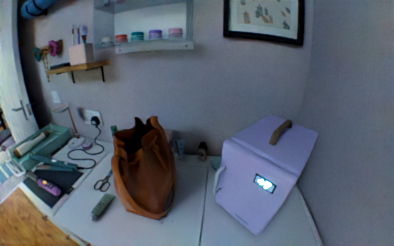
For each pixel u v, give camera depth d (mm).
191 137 649
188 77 547
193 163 606
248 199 293
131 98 611
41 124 821
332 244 200
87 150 625
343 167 264
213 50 498
